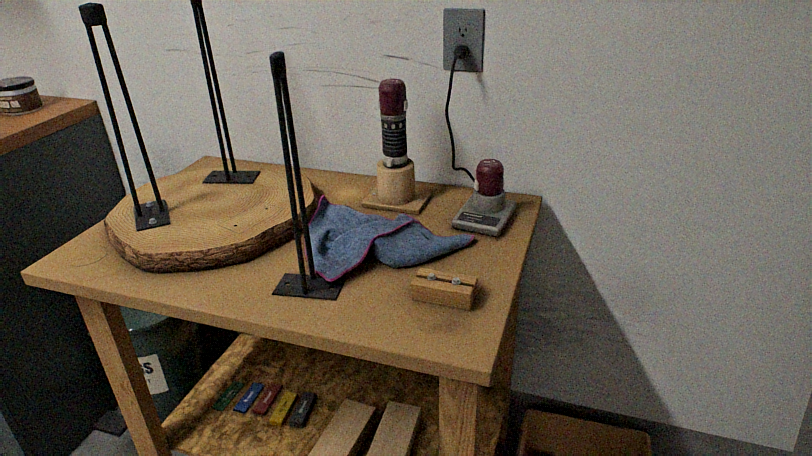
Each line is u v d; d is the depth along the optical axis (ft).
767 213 3.727
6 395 4.673
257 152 4.822
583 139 3.876
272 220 3.632
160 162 5.237
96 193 5.247
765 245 3.834
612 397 4.894
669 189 3.856
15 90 4.706
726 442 4.734
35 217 4.696
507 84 3.858
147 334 4.927
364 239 3.391
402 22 3.879
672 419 4.804
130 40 4.674
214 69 3.839
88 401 5.504
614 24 3.468
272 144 4.731
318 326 2.938
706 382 4.516
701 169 3.724
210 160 4.844
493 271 3.318
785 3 3.144
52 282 3.395
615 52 3.544
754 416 4.528
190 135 4.965
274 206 3.796
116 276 3.382
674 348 4.457
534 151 4.030
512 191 4.238
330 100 4.353
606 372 4.783
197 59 4.556
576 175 4.018
